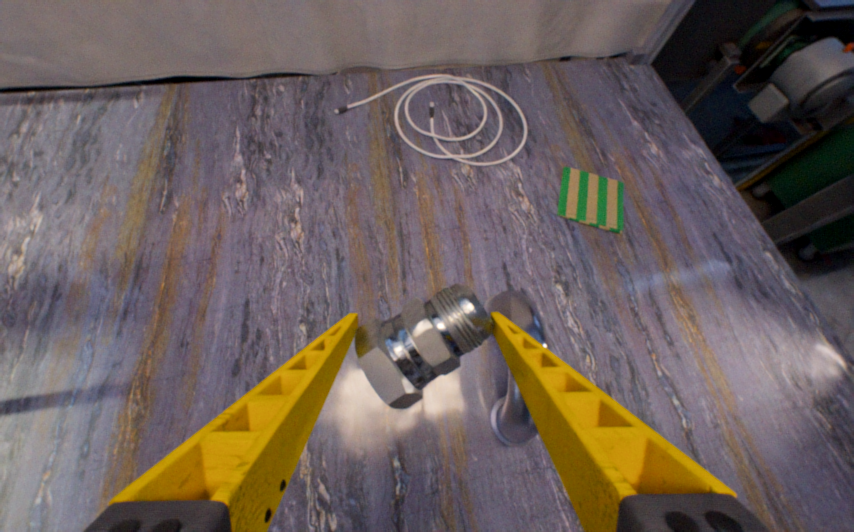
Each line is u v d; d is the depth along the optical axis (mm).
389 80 720
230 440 74
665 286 554
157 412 427
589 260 565
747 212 632
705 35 1126
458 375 471
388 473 416
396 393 144
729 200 642
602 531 64
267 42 650
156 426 421
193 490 72
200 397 438
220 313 486
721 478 439
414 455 426
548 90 741
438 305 153
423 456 427
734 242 601
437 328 149
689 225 610
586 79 766
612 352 500
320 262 530
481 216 588
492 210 595
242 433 76
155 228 536
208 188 574
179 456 68
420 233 565
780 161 1591
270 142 626
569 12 698
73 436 410
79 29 574
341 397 449
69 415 419
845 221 1459
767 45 1158
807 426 474
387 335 151
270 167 602
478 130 668
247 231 544
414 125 662
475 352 487
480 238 569
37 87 910
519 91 733
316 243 544
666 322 527
